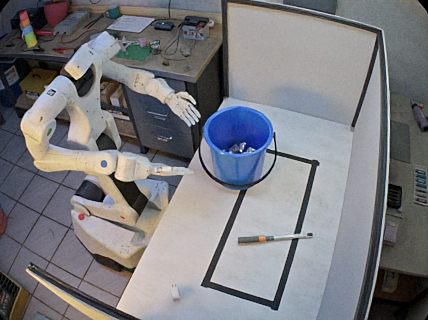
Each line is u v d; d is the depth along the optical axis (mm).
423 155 1633
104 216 1906
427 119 1729
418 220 1397
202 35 2060
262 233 1360
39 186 2569
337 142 1636
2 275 1932
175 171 1267
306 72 1561
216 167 1430
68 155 1258
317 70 1528
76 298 626
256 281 1236
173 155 2701
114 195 1698
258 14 1414
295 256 1289
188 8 2230
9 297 1791
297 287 1210
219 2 2112
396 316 1773
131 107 2300
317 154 1595
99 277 2094
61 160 1256
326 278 1222
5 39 2503
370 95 1331
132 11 2377
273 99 1768
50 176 2627
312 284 1212
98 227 1901
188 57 1980
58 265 2143
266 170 1551
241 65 1672
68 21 2304
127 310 1180
